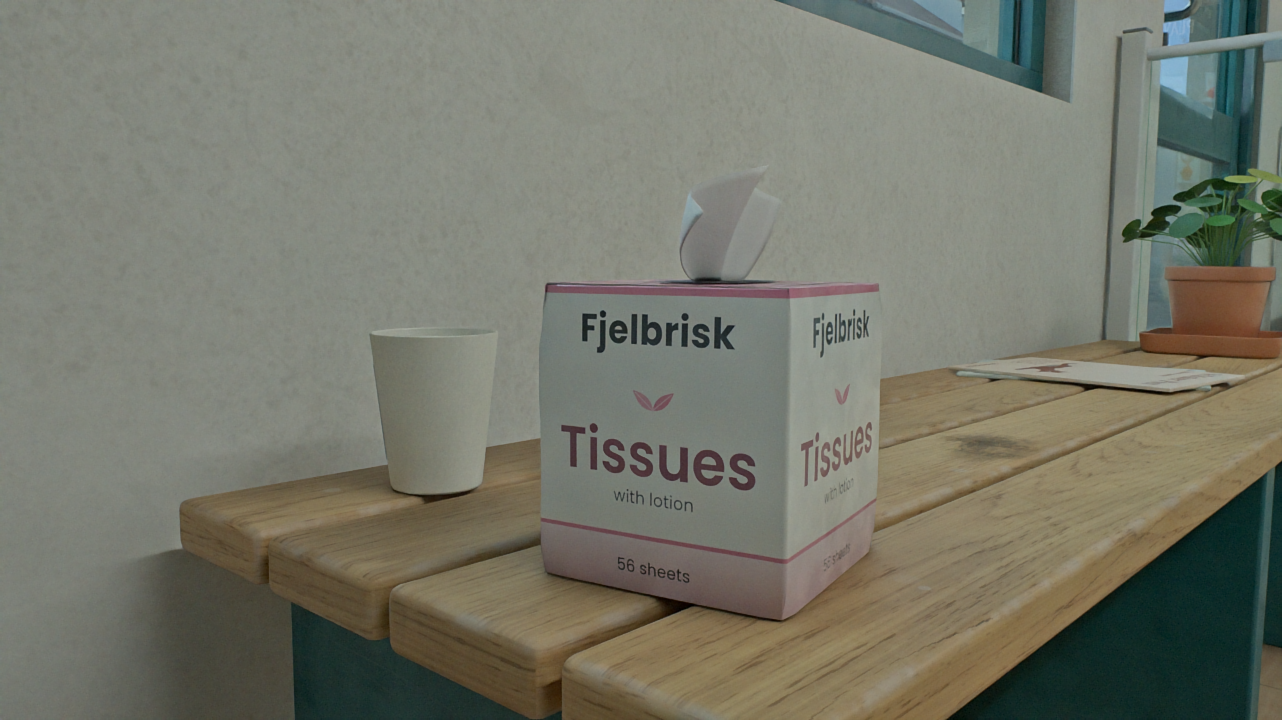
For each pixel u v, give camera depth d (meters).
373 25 0.656
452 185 0.713
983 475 0.615
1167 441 0.730
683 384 0.370
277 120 0.612
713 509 0.368
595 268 0.828
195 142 0.575
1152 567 0.923
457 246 0.720
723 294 0.359
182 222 0.573
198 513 0.523
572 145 0.798
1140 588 0.931
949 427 0.811
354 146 0.652
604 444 0.391
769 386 0.352
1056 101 1.572
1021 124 1.475
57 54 0.519
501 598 0.384
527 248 0.771
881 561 0.434
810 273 1.074
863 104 1.132
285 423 0.630
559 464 0.404
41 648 0.534
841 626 0.356
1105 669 0.958
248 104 0.597
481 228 0.736
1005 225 1.457
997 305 1.457
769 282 0.427
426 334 0.599
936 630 0.353
